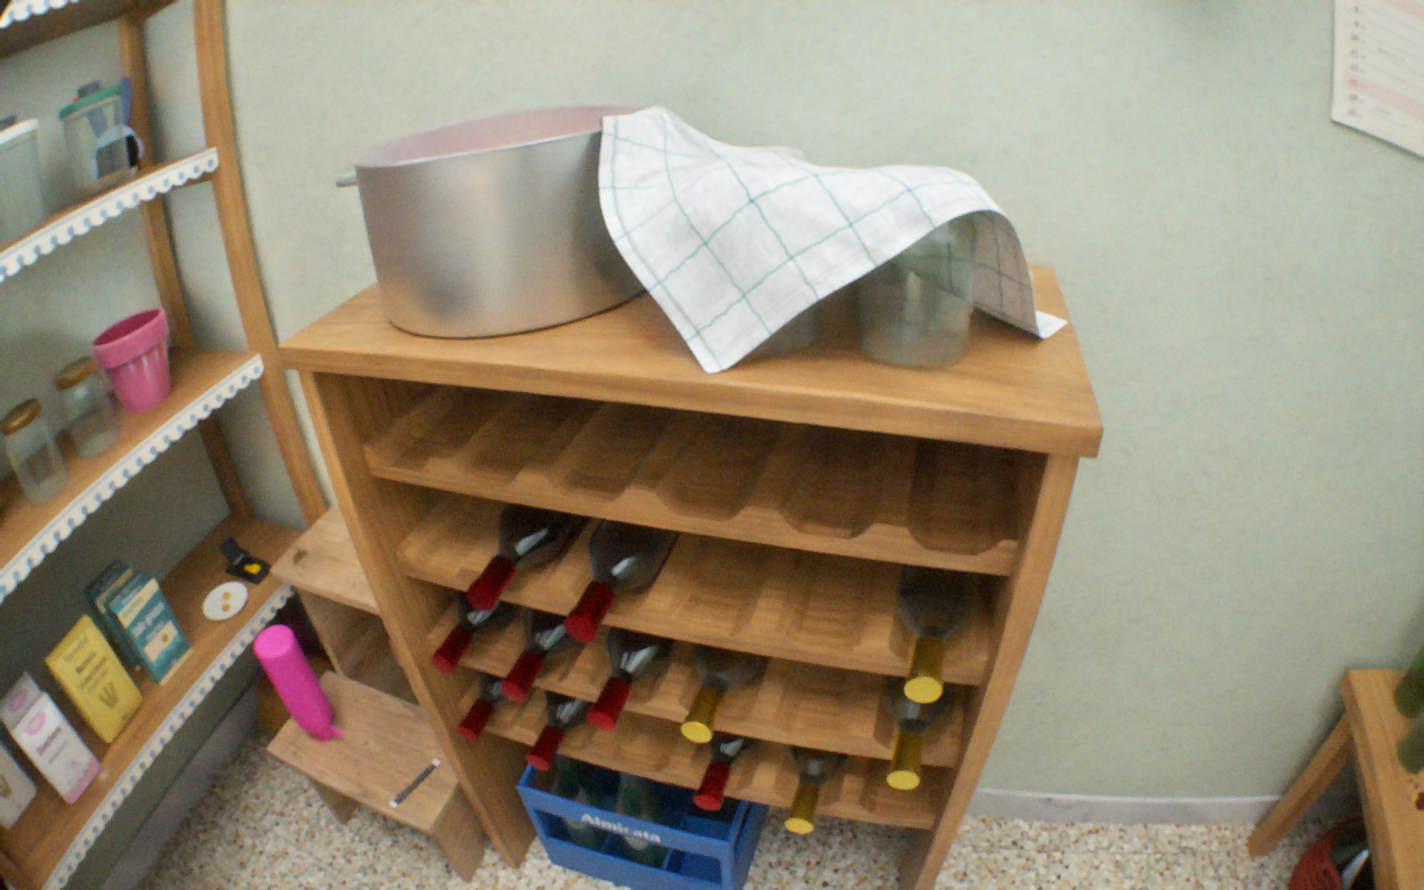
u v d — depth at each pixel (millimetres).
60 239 616
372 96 817
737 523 635
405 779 1013
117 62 811
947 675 662
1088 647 948
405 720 1114
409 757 1050
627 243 521
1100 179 653
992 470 668
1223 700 929
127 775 751
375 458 728
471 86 781
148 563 1086
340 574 1046
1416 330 579
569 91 759
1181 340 706
